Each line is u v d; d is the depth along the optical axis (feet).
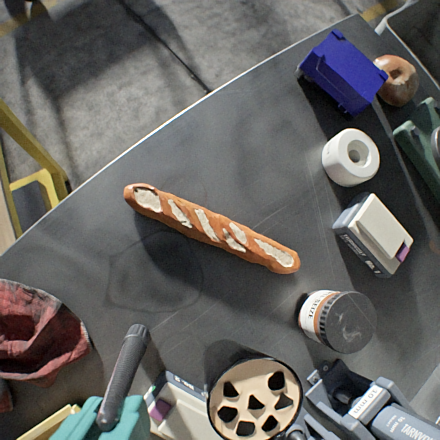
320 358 1.392
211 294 1.339
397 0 6.089
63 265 1.235
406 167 1.646
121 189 1.327
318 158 1.531
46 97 4.175
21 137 2.530
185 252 1.343
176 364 1.269
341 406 1.351
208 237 1.278
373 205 1.357
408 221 1.595
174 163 1.387
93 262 1.262
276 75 1.557
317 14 5.404
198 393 1.177
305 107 1.561
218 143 1.440
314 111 1.569
